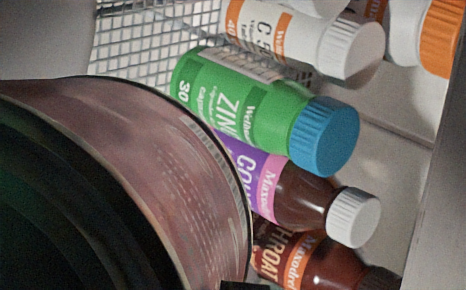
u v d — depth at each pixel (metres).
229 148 0.457
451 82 0.234
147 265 0.109
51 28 0.321
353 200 0.426
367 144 0.632
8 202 0.110
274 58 0.456
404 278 0.257
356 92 0.629
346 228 0.423
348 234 0.424
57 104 0.127
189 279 0.116
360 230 0.430
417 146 0.606
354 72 0.434
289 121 0.416
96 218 0.108
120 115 0.150
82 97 0.147
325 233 0.488
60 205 0.108
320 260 0.478
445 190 0.242
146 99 0.191
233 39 0.468
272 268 0.494
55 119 0.115
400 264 0.635
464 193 0.238
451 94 0.235
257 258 0.500
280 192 0.439
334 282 0.477
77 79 0.189
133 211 0.106
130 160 0.124
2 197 0.110
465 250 0.242
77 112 0.129
